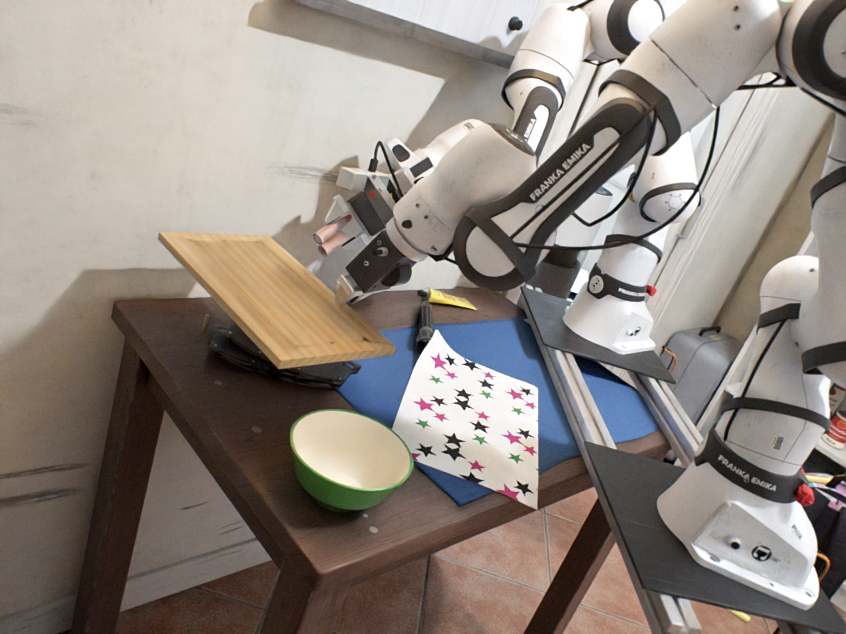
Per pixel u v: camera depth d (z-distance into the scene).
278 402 0.990
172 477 1.393
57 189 0.970
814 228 0.812
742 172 2.381
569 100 1.588
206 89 1.033
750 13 0.707
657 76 0.742
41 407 1.126
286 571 0.823
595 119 0.741
